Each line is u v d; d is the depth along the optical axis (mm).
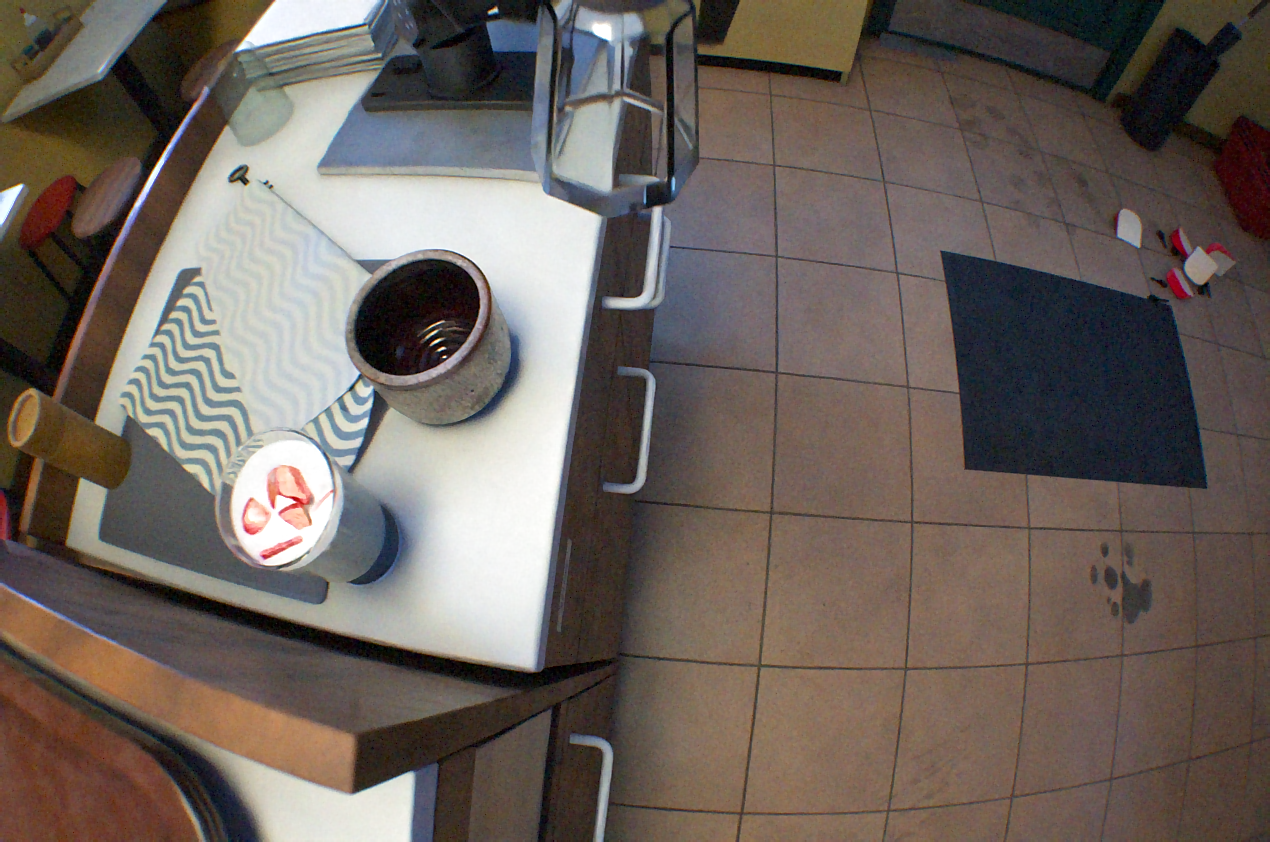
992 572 1224
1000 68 1788
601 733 912
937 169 1600
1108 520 1238
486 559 371
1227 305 1432
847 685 1169
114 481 385
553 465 388
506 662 350
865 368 1397
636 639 1225
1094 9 1406
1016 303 1438
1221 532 1194
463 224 454
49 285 1412
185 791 139
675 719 1167
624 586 1147
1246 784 931
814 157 1615
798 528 1284
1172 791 975
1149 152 1664
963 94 1724
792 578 1251
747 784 1113
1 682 145
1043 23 1548
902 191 1571
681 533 1293
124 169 1191
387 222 460
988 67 1786
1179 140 1703
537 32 520
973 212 1545
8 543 298
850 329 1431
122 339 444
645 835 1085
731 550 1276
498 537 375
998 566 1227
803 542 1274
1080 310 1429
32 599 145
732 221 1544
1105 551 1213
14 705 150
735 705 1171
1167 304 1436
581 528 510
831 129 1655
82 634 140
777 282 1481
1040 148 1643
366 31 487
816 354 1412
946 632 1190
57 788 147
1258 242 1529
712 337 1436
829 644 1201
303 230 450
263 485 274
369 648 441
